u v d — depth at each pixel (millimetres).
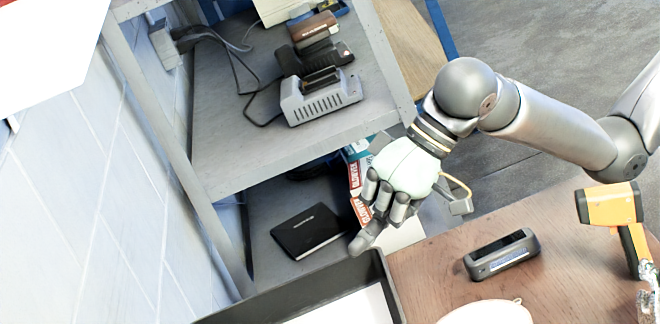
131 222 1791
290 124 2336
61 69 692
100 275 1508
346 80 2409
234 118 2554
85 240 1509
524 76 4052
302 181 2945
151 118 2158
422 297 1590
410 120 2219
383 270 1663
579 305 1423
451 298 1558
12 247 1237
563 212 1642
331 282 1669
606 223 1378
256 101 2599
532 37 4362
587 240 1550
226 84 2812
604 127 1533
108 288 1519
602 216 1374
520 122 1374
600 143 1483
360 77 2458
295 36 2551
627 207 1366
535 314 1444
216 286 2235
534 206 1692
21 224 1296
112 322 1472
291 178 2958
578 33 4209
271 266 2580
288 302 1674
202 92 2834
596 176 1546
